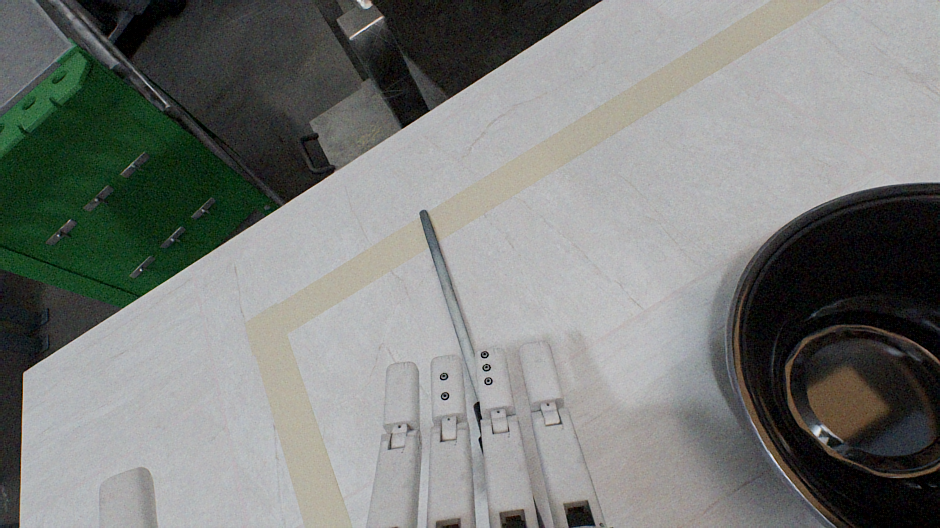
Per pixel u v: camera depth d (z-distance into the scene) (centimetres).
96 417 36.6
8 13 85.9
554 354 28.4
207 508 30.7
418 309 32.4
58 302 158.6
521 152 35.5
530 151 35.2
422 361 30.7
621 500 24.3
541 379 17.5
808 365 24.0
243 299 37.3
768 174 29.2
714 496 23.2
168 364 36.7
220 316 37.3
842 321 24.4
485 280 31.8
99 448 35.3
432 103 79.6
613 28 38.0
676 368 26.1
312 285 35.9
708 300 27.1
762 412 17.8
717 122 31.8
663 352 26.7
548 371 17.7
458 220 34.5
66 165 66.6
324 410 31.2
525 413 27.4
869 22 31.6
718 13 35.6
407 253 34.6
